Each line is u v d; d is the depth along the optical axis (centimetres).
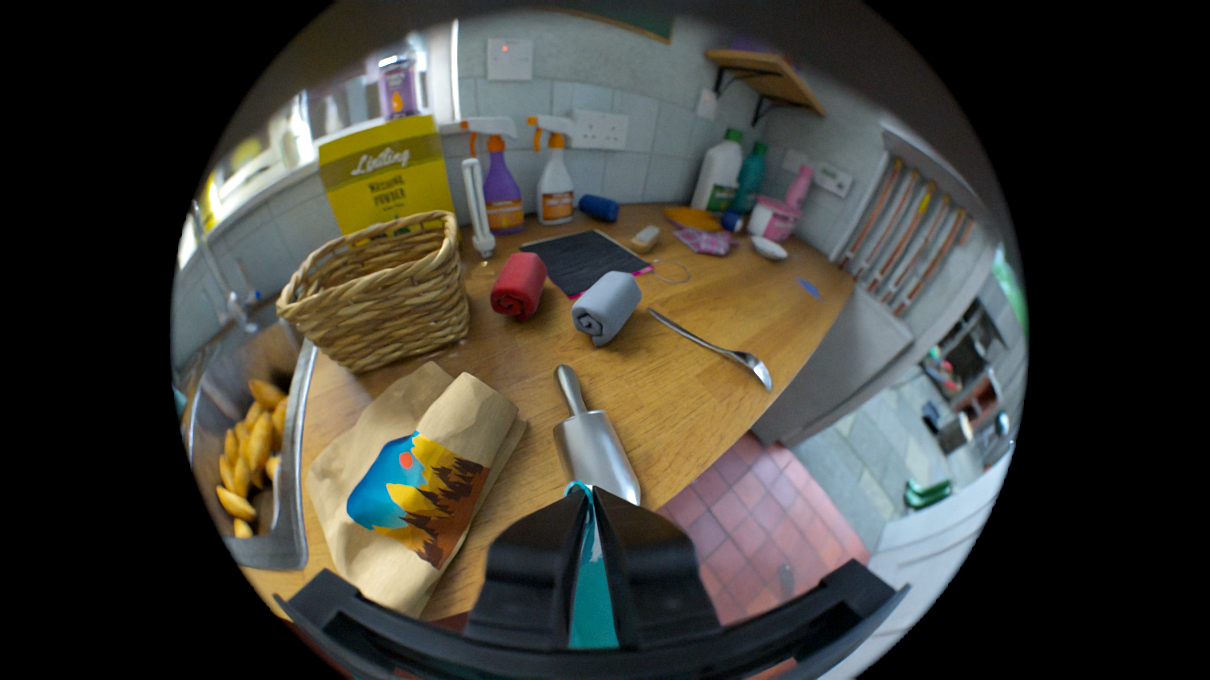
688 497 90.2
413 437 13.2
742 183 70.9
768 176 76.9
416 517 11.5
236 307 15.4
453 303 21.3
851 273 63.5
